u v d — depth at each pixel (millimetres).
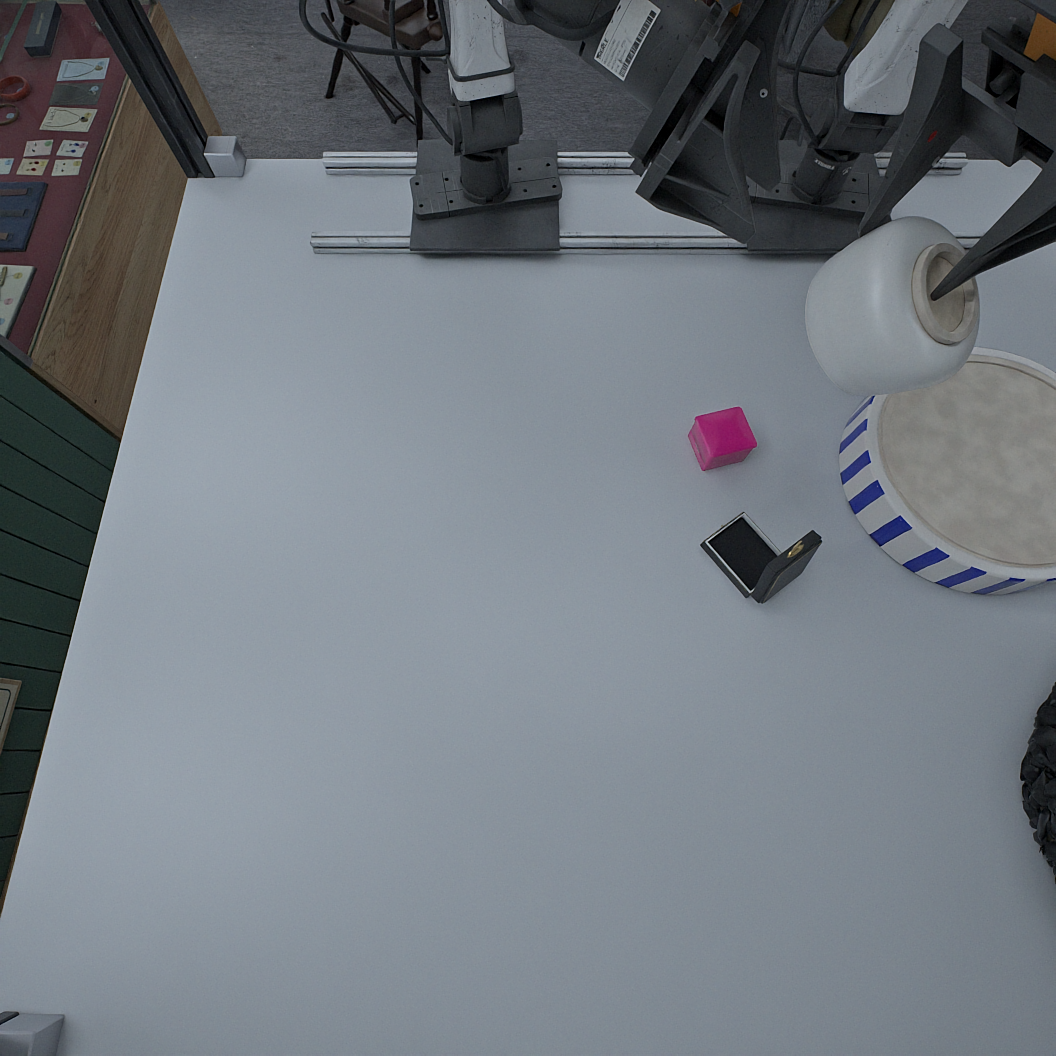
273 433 723
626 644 637
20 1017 521
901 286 398
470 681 625
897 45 593
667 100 356
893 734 607
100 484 1405
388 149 2081
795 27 1464
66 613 1308
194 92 1815
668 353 761
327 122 2125
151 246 1624
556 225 797
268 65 2225
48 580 1257
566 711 614
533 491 697
